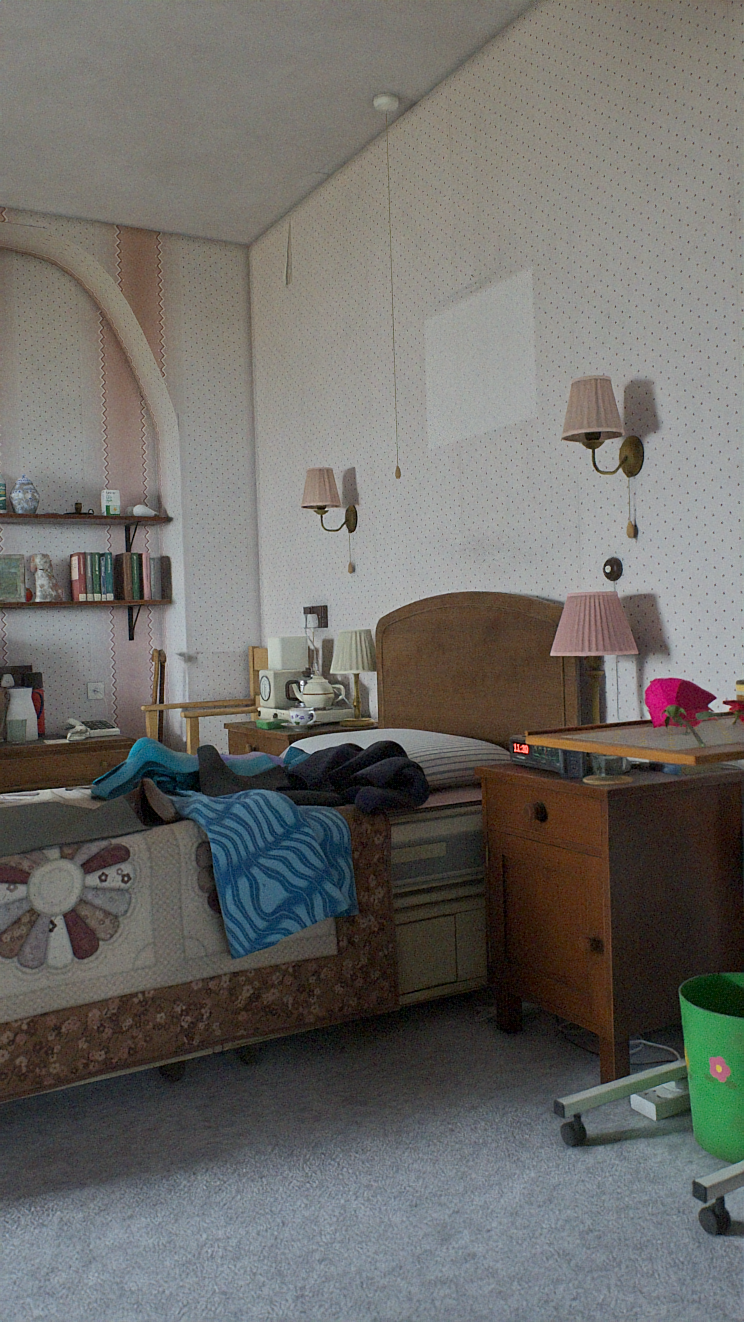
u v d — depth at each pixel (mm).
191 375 4342
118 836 2123
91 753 4002
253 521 4480
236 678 4443
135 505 4523
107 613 4463
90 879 2029
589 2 2583
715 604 2311
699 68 2288
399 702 3347
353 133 3476
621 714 2586
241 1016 2189
